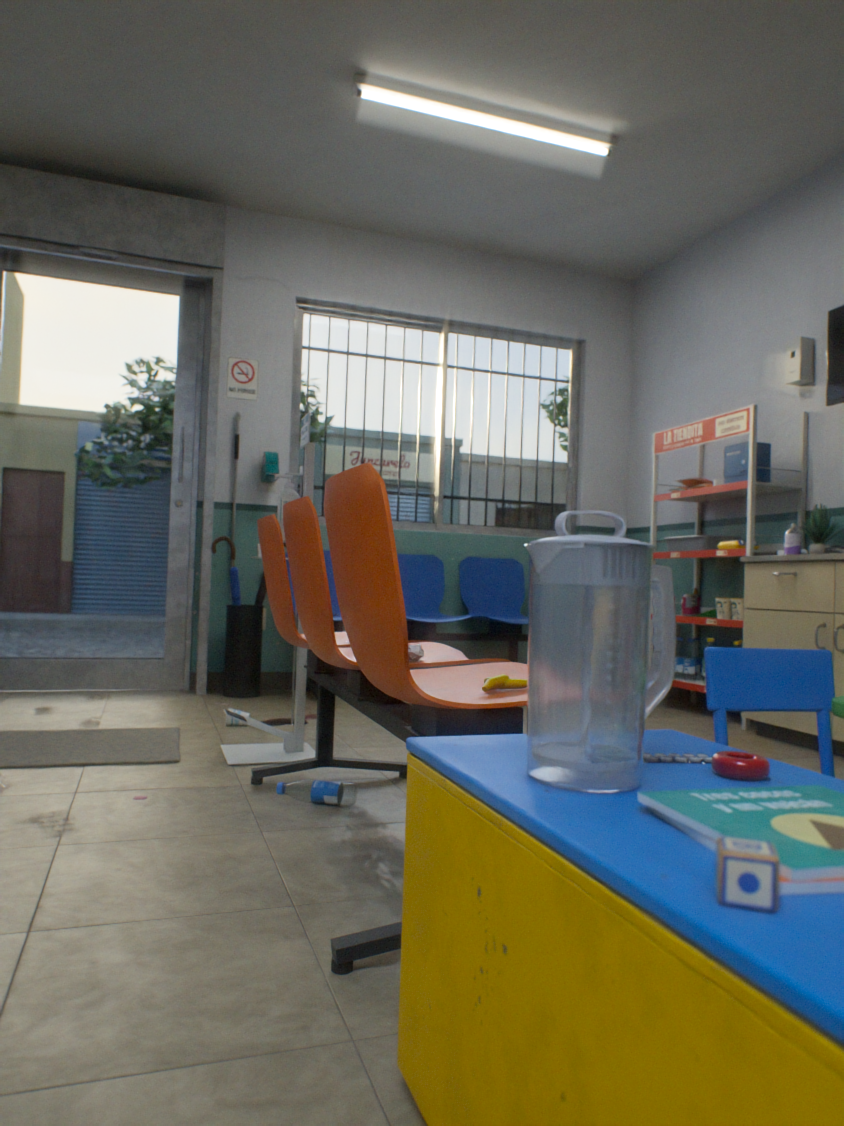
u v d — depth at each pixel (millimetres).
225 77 3273
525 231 4590
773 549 3970
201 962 1271
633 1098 512
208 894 1545
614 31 2926
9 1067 985
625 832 625
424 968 888
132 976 1219
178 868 1677
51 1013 1109
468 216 4428
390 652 1211
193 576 4316
